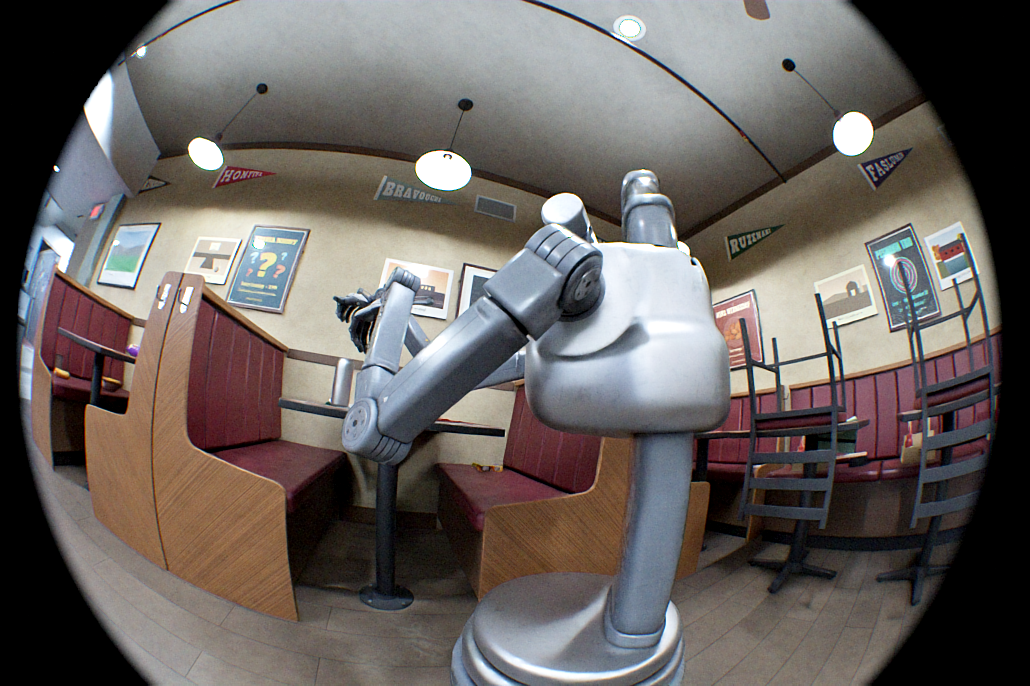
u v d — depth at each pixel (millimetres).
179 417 538
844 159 983
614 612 459
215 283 1478
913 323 314
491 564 803
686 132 1661
